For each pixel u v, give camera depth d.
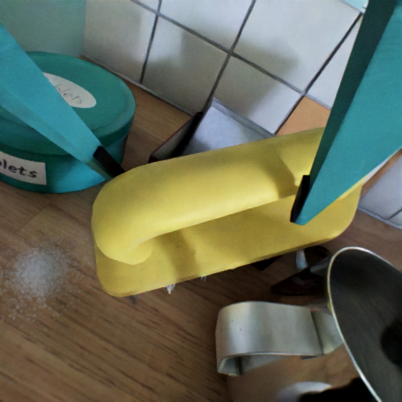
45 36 0.386
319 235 0.132
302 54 0.276
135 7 0.307
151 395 0.144
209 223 0.127
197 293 0.195
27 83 0.066
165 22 0.305
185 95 0.353
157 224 0.080
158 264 0.114
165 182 0.084
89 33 0.347
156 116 0.334
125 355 0.152
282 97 0.311
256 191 0.089
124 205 0.081
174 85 0.350
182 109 0.363
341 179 0.059
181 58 0.324
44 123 0.074
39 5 0.359
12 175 0.188
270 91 0.311
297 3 0.252
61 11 0.353
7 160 0.178
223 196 0.086
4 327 0.141
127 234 0.080
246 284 0.216
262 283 0.222
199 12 0.287
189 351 0.166
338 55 0.266
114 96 0.226
